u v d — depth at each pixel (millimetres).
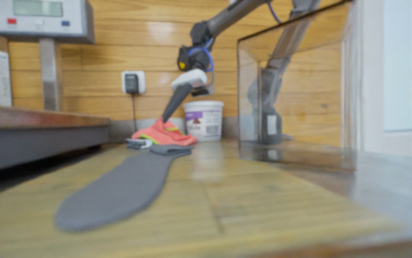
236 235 78
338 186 132
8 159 184
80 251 71
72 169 213
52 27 415
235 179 154
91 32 455
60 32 418
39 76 558
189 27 623
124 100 598
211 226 85
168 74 617
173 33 615
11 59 545
